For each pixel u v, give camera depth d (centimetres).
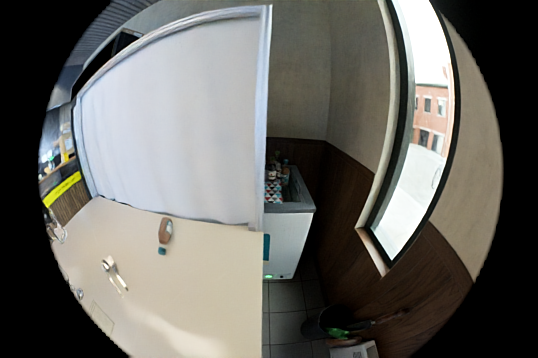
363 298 43.8
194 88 36.7
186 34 27.7
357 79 63.2
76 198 73.3
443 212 19.0
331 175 107.8
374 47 40.5
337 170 97.8
